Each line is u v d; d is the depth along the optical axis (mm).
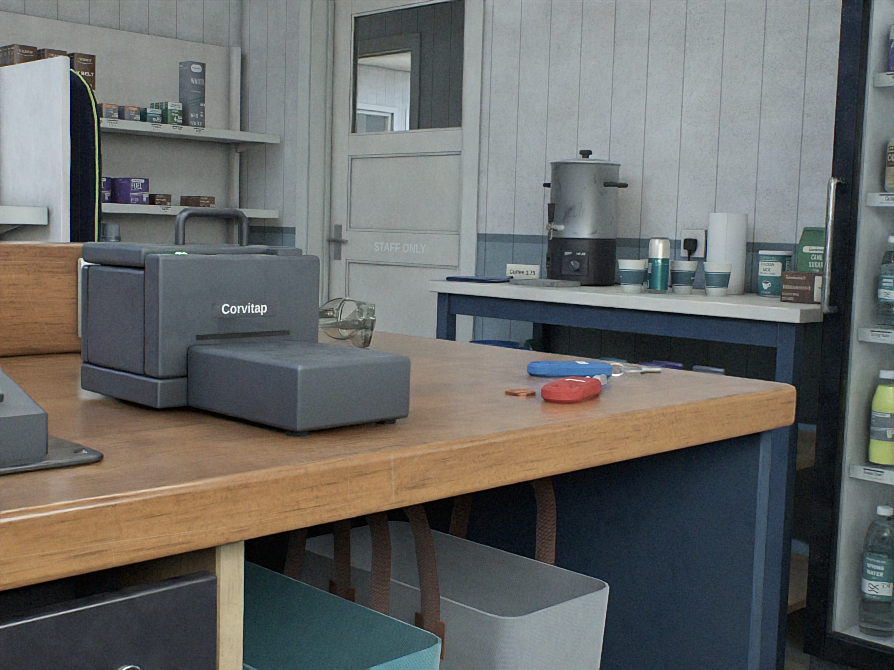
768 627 2751
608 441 879
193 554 675
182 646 619
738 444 1110
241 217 907
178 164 4894
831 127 3139
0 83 2418
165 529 602
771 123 3267
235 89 5013
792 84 3216
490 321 4084
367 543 1287
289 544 1098
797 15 3197
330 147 4837
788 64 3222
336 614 1036
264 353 796
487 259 4081
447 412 872
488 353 1297
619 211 3660
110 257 860
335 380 762
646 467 1189
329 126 4824
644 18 3561
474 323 4139
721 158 3388
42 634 559
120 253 849
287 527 661
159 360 819
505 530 1335
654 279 3106
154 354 821
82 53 4186
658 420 926
